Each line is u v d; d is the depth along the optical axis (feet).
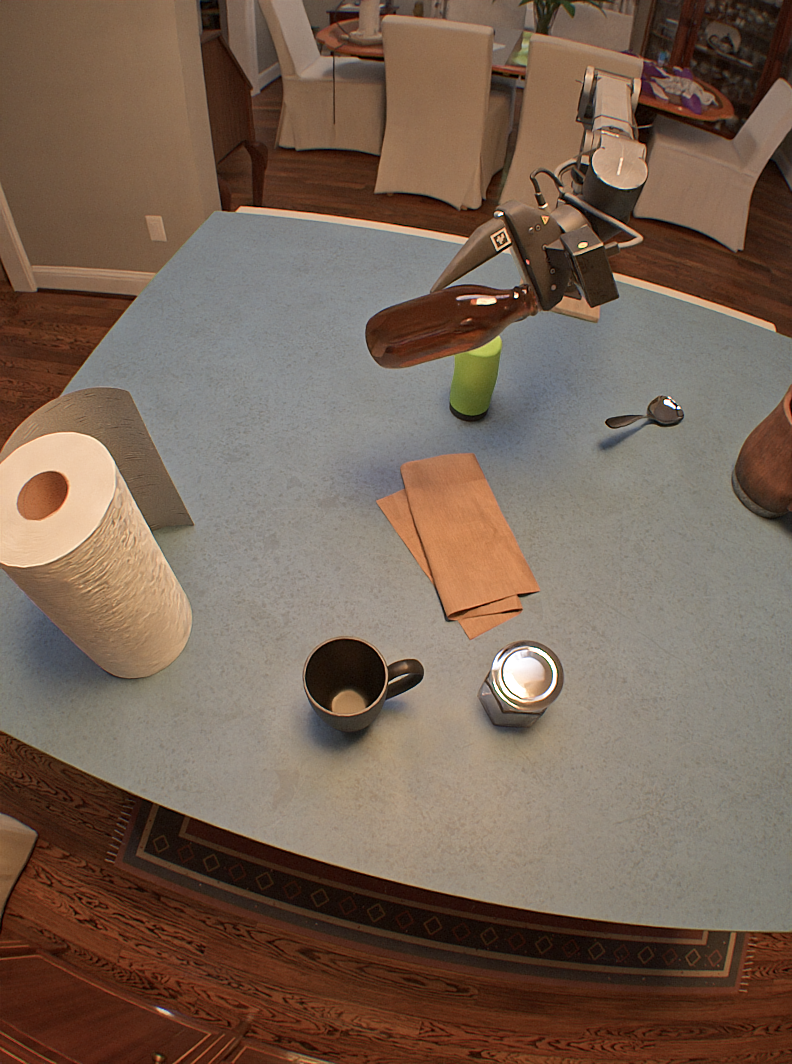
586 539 2.694
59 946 3.675
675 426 3.088
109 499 1.613
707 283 8.680
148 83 5.062
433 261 3.734
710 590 2.581
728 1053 3.411
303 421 2.976
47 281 7.797
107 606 1.794
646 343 3.432
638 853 1.989
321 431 2.947
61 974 3.024
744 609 2.536
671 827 2.039
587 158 1.947
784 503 2.630
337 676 2.222
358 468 2.840
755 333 3.604
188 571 2.527
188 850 4.349
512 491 2.811
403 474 2.789
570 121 7.509
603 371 3.271
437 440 2.947
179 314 3.391
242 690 2.275
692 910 1.860
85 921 3.933
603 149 1.724
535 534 2.696
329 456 2.870
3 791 4.422
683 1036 3.559
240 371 3.146
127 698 2.223
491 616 2.469
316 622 2.438
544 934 4.112
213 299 3.468
